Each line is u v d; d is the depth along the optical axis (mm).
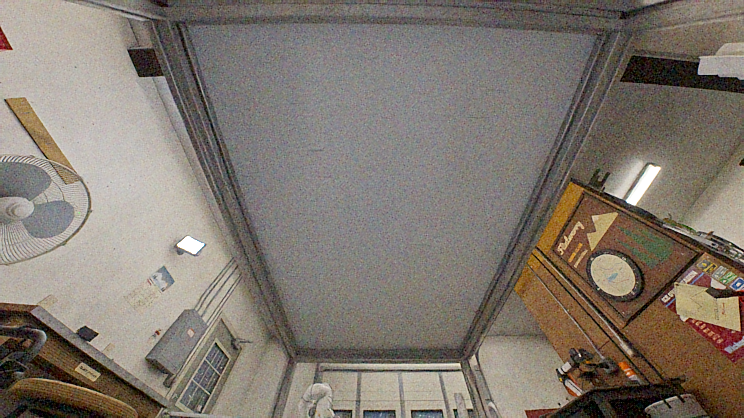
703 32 1701
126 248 1765
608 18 312
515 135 454
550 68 387
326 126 448
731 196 2312
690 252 1287
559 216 2373
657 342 1453
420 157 483
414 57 382
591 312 1976
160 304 2064
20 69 1139
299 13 317
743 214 2211
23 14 1125
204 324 2477
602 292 1858
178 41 340
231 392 3114
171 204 2194
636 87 1965
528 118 436
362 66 390
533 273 2766
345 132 454
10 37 1085
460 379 3692
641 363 1545
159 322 2048
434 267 671
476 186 520
